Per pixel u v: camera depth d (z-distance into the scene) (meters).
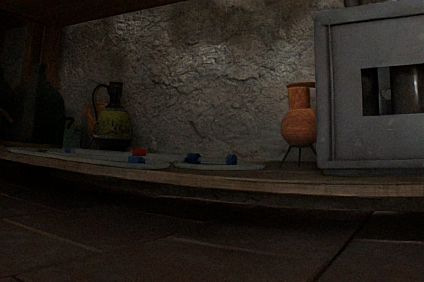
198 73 1.322
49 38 1.630
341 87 0.597
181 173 0.607
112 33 1.571
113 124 1.163
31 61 1.688
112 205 1.012
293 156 1.102
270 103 1.175
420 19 0.560
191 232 0.751
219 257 0.583
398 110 0.574
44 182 1.370
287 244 0.663
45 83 1.173
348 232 0.740
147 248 0.616
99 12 1.467
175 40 1.405
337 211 0.986
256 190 0.541
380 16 0.584
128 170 0.658
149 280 0.462
